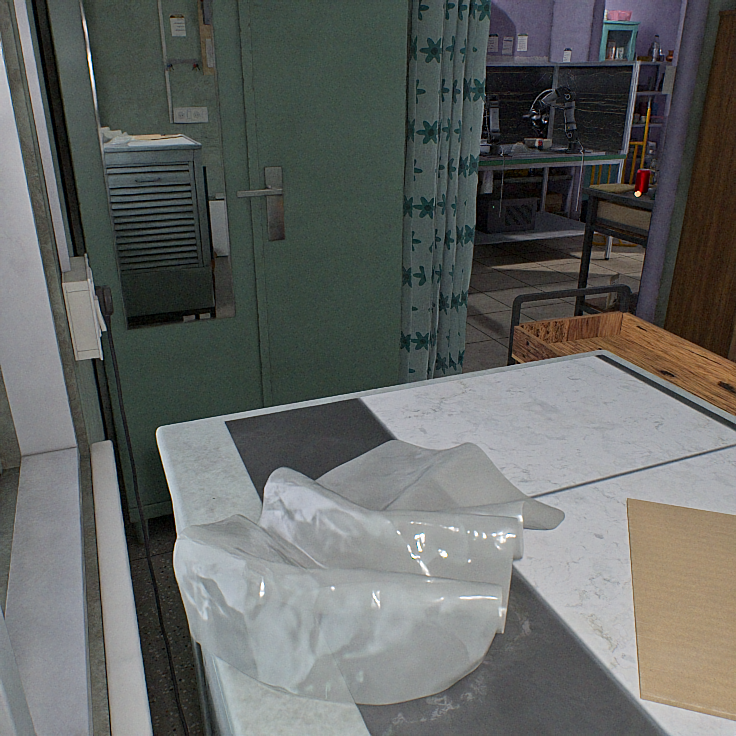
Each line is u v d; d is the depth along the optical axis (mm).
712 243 2982
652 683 339
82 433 891
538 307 4315
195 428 594
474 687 342
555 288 4695
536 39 6440
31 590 634
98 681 566
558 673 350
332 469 531
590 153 4975
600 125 5293
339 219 1977
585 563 429
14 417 834
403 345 2676
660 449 558
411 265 2533
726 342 2992
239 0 1666
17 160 735
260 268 1937
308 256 1983
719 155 2883
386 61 1860
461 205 2551
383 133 1931
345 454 552
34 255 776
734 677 342
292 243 1950
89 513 782
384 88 1885
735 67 2752
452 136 2422
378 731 319
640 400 642
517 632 376
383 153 1953
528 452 554
